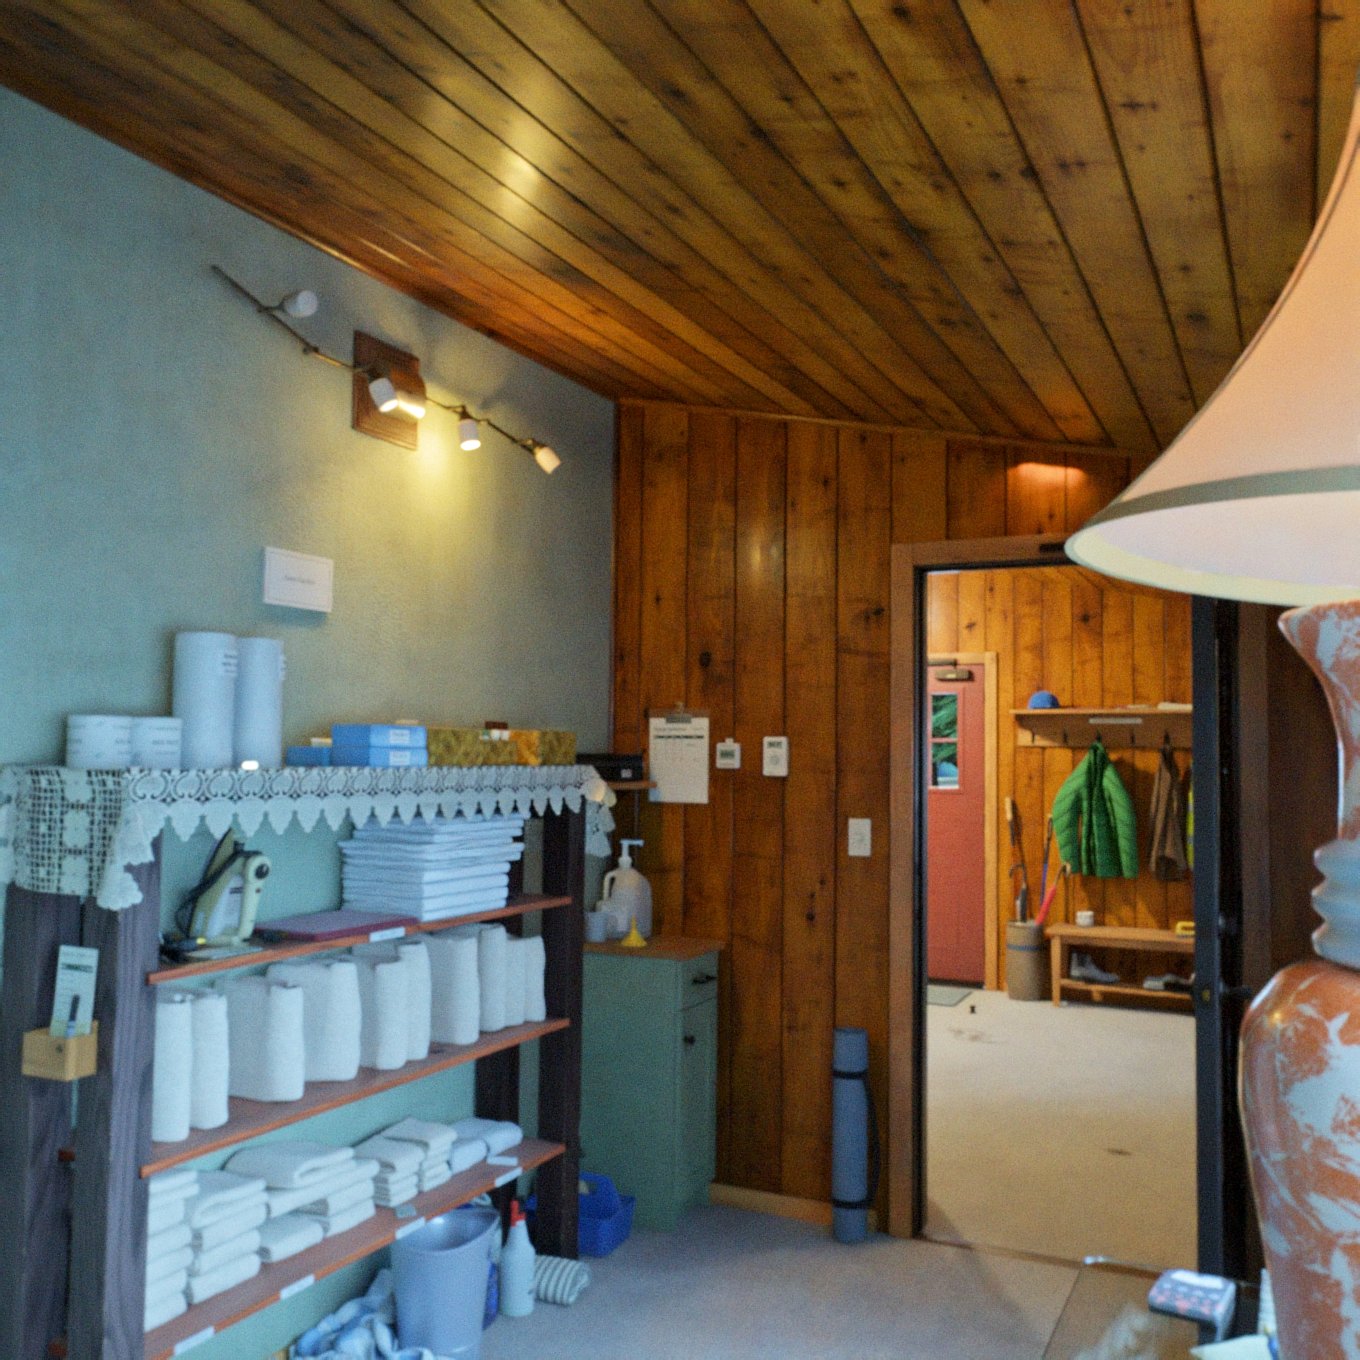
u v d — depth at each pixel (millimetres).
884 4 1522
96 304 2545
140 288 2643
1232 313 2369
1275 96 1559
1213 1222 2663
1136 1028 6896
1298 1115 718
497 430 3671
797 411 4097
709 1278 3541
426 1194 3105
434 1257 2945
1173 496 687
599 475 4362
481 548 3730
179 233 2737
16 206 2389
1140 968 7582
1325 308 719
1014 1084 5683
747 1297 3420
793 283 2717
